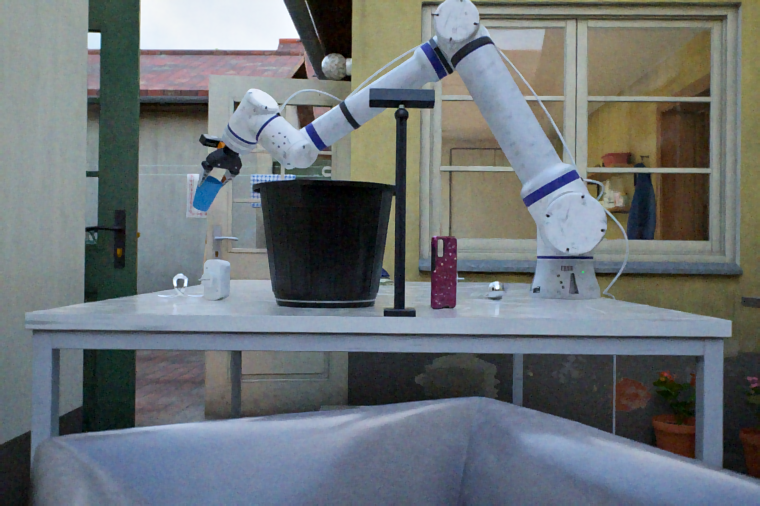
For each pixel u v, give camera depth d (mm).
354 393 3600
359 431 1019
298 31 4464
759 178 3564
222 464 909
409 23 3610
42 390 1319
